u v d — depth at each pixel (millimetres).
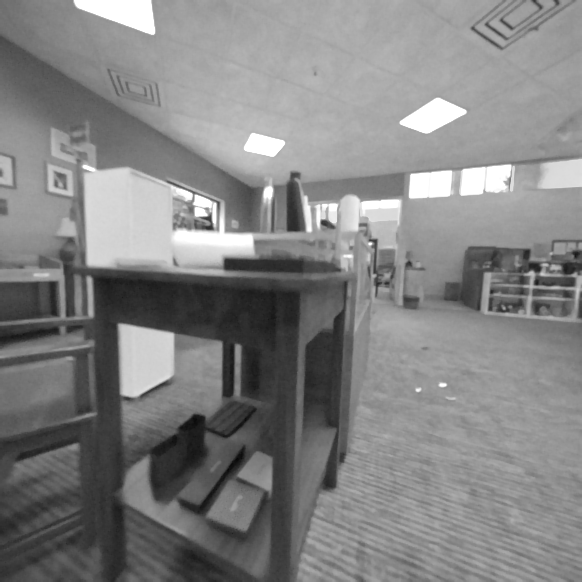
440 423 1296
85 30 2241
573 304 4215
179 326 473
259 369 1081
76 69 2710
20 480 885
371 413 1365
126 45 2387
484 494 890
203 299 446
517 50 2302
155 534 724
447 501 859
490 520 798
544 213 6137
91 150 3059
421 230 7164
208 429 830
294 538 423
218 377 1735
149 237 1424
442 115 3283
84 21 2160
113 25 2188
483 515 813
